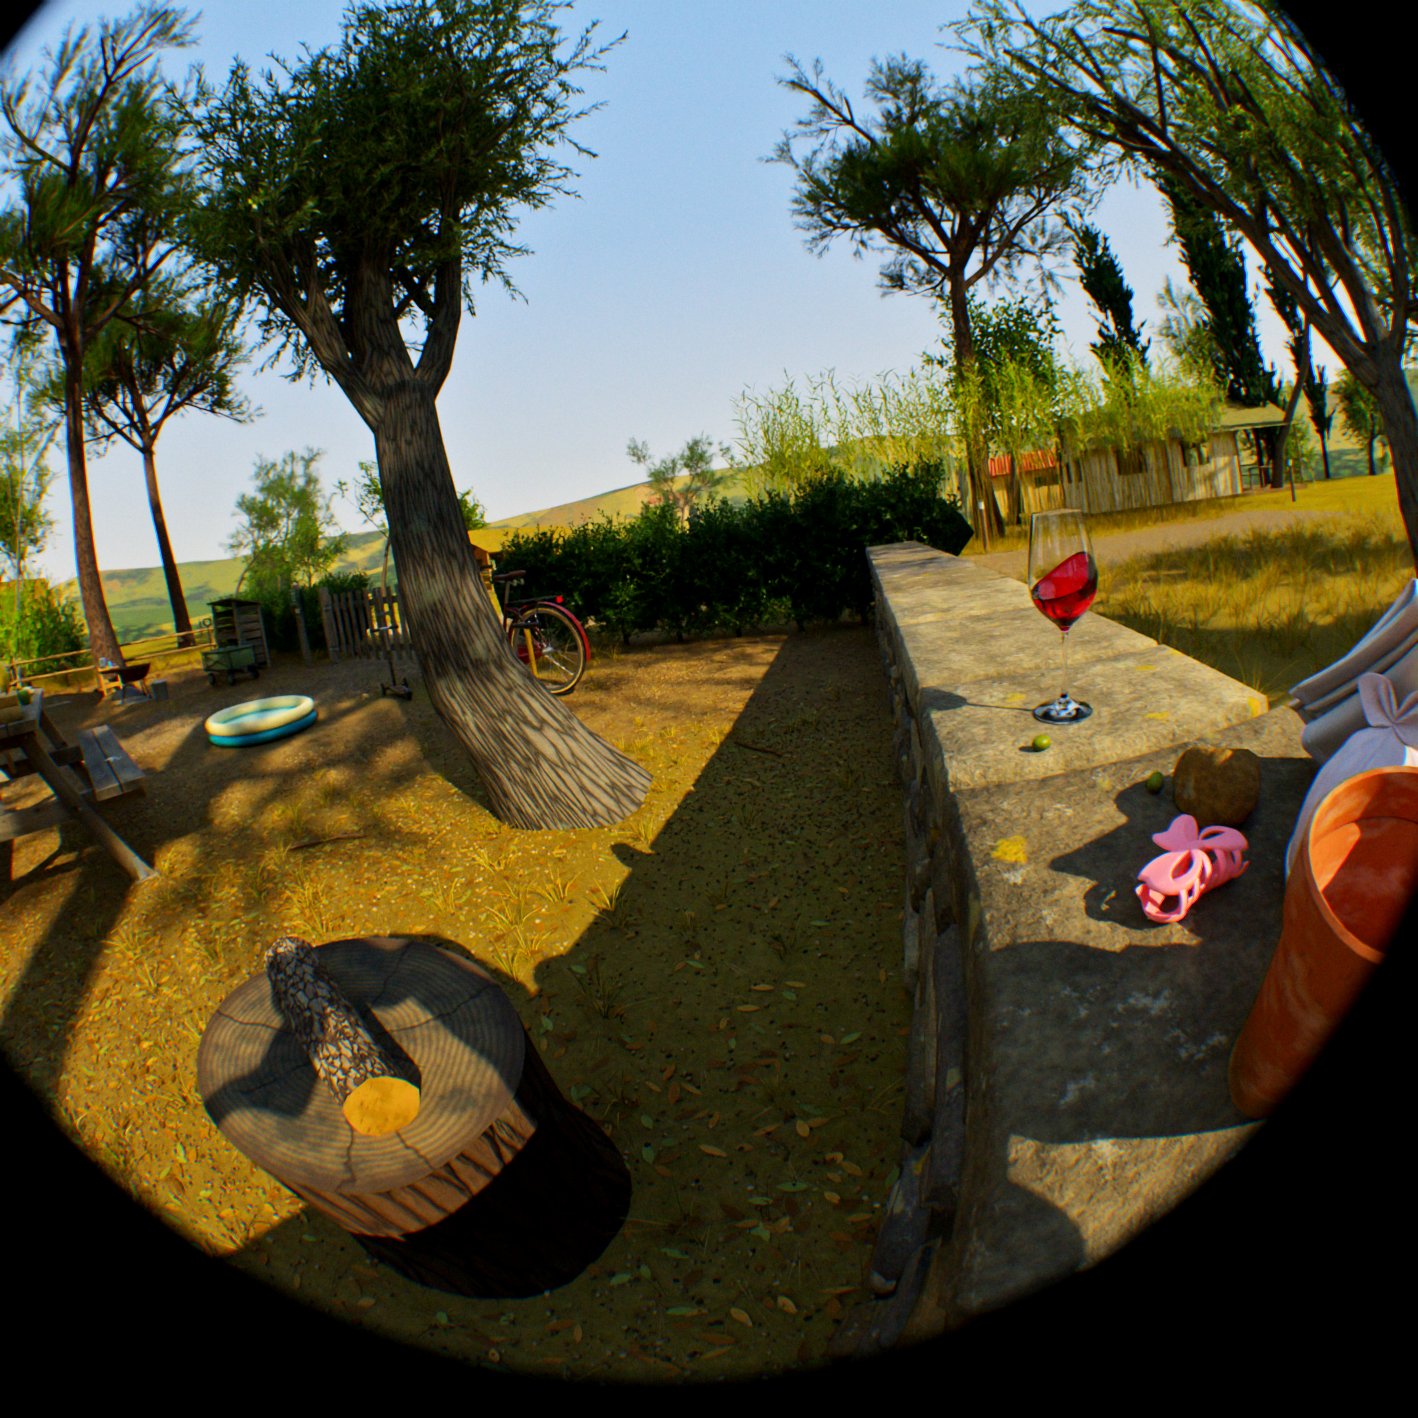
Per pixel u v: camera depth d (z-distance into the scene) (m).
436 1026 0.403
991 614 1.002
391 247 2.223
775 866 1.322
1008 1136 0.074
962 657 0.765
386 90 1.909
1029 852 0.268
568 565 5.519
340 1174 0.143
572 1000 0.792
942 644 0.870
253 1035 0.295
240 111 1.337
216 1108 0.148
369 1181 0.148
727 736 2.461
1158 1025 0.079
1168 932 0.130
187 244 1.386
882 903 1.037
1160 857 0.167
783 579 4.704
